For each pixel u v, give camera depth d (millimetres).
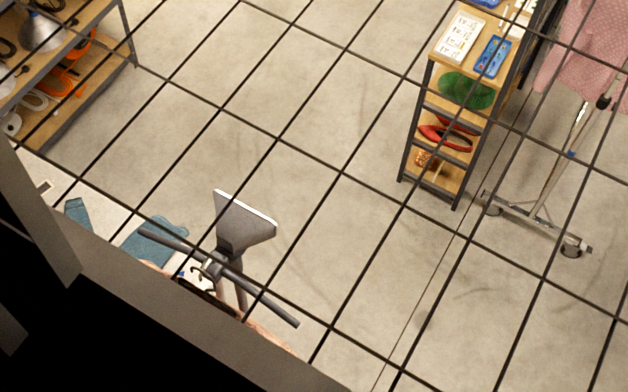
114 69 3522
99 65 519
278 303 3040
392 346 2960
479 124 2800
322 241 3202
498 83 2548
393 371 2905
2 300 794
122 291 420
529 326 3028
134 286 422
